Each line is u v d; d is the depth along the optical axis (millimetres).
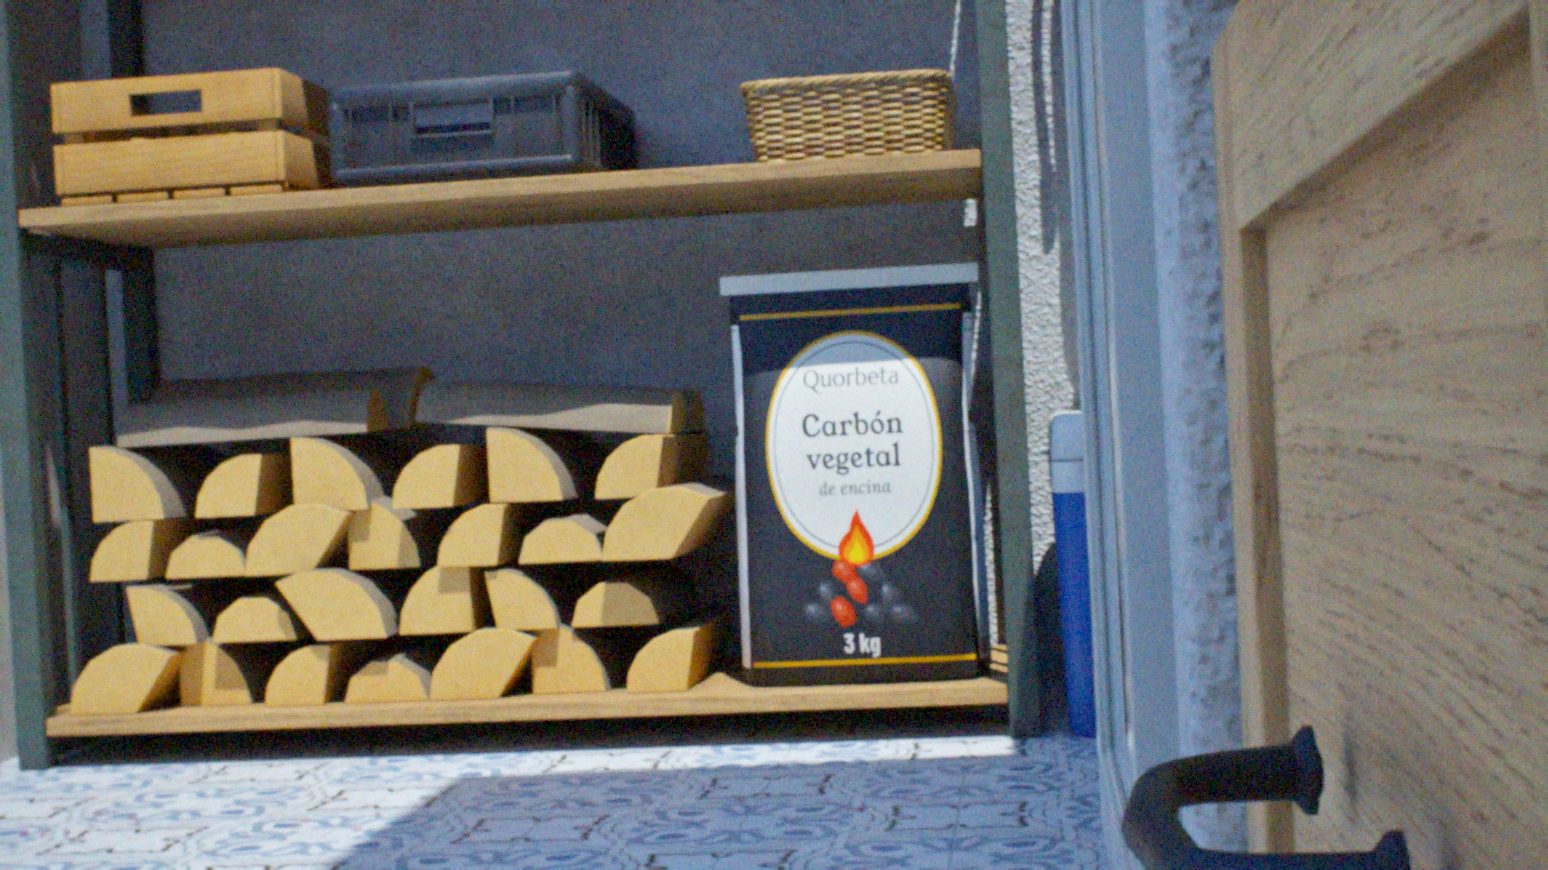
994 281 2563
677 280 3046
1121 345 868
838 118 2638
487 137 2646
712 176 2599
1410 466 421
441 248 3080
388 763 2620
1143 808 462
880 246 3016
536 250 3066
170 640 2719
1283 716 654
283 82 2688
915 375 2649
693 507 2643
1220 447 717
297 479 2720
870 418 2642
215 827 2249
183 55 3115
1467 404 364
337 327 3098
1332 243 512
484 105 3071
